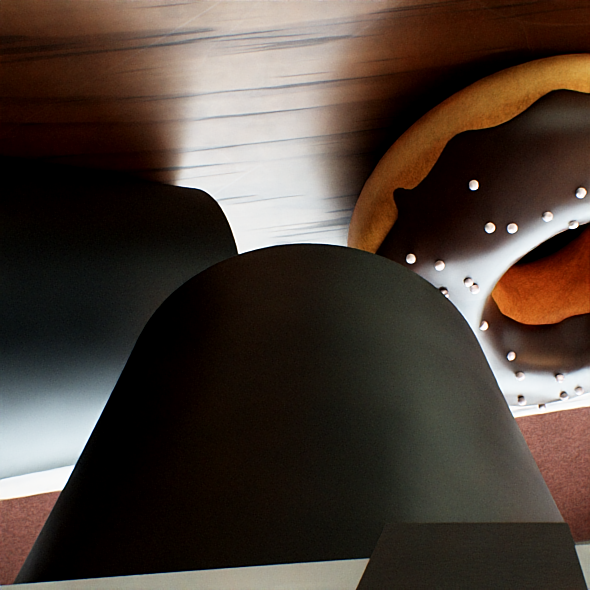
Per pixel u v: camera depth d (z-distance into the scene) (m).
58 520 0.134
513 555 0.070
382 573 0.066
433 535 0.076
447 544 0.073
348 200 0.310
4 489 0.365
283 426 0.128
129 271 0.247
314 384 0.138
